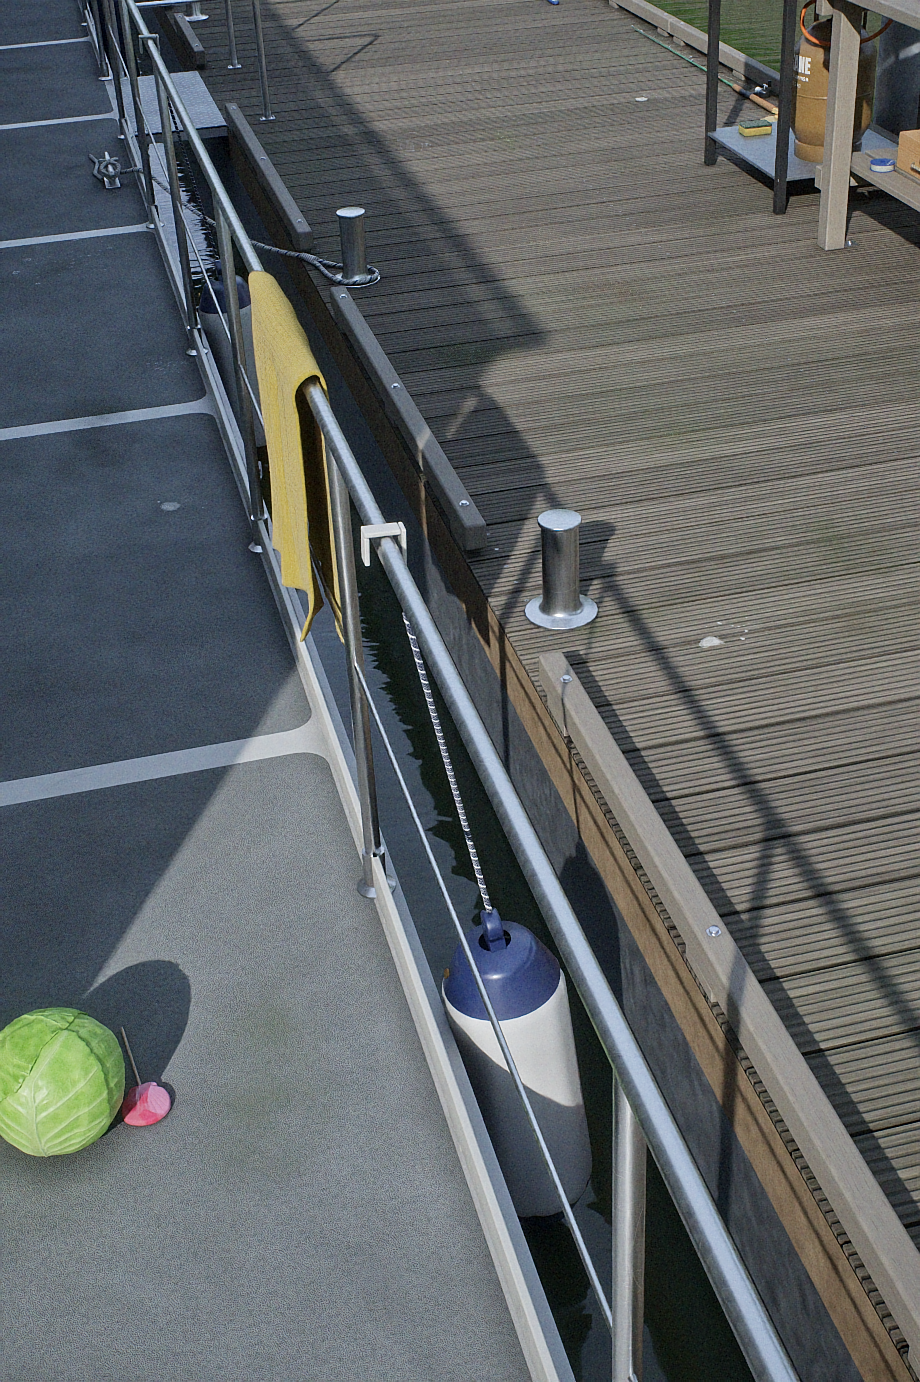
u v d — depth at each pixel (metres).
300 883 2.557
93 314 4.711
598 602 3.231
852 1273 1.939
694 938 2.316
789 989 2.315
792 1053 2.105
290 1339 1.882
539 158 5.821
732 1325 1.015
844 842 2.580
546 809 3.075
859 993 2.302
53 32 8.017
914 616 3.132
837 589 3.230
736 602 3.206
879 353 4.208
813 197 5.305
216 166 7.090
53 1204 2.059
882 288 4.594
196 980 2.386
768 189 5.398
